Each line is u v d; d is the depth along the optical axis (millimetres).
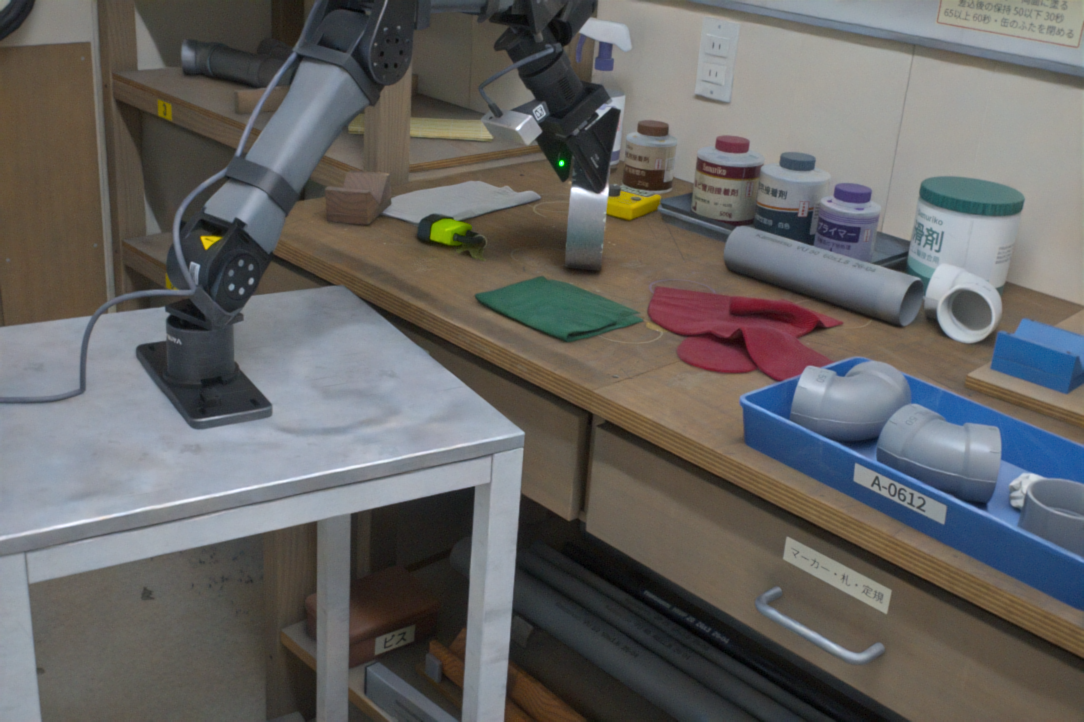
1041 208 1663
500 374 1422
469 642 1272
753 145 1974
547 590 1987
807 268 1574
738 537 1209
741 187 1810
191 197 1181
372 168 1940
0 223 2495
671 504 1265
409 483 1132
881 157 1816
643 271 1648
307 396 1215
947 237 1579
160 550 1028
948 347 1476
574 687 1899
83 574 2431
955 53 1701
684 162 2081
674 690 1793
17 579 972
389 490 1124
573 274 1618
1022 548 1002
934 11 1699
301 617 2002
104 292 2697
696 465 1286
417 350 1336
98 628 2280
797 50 1878
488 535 1202
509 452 1177
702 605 2035
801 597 1169
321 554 1610
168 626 2300
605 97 1503
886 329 1516
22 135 2468
